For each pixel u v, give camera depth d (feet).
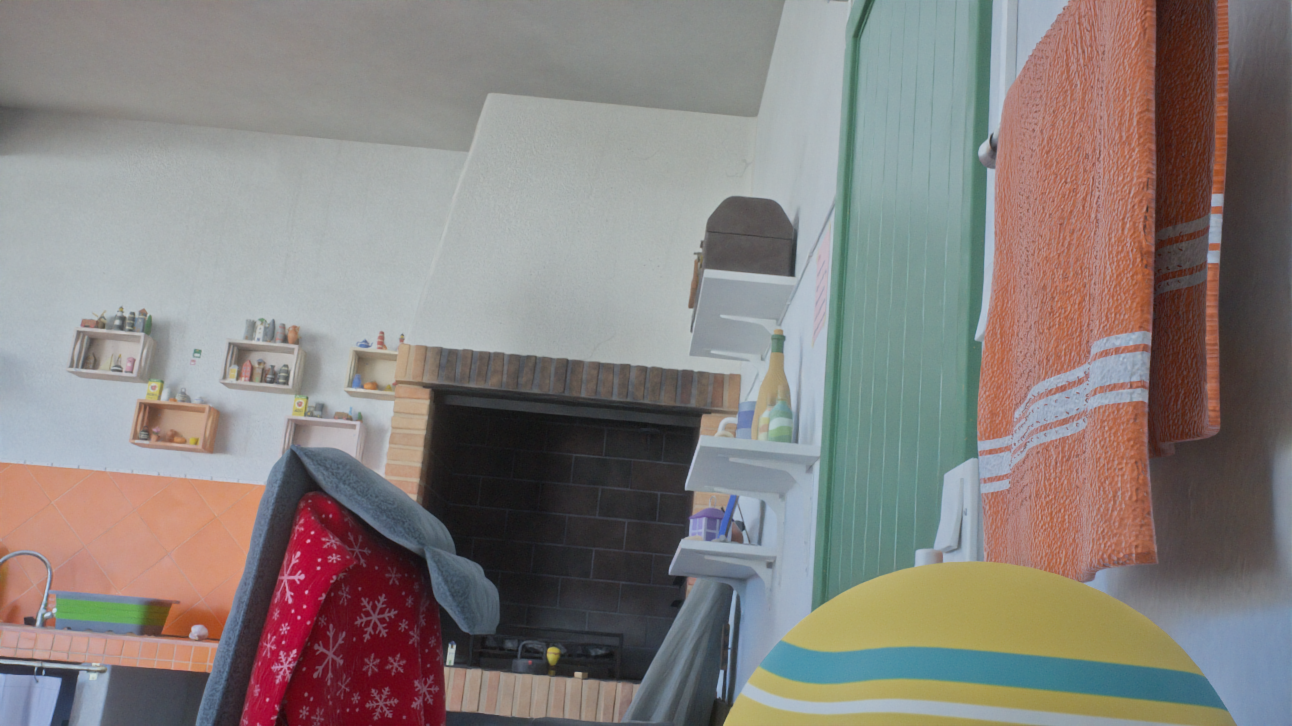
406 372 13.262
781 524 8.070
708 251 8.792
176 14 13.594
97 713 12.513
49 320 15.886
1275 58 1.963
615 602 15.058
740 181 14.477
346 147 16.573
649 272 13.982
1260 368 1.913
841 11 7.580
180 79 15.207
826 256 7.158
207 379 15.773
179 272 16.091
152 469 15.483
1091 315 1.971
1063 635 1.173
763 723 1.283
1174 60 2.022
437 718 7.879
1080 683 1.126
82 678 12.587
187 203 16.315
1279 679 1.778
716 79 13.934
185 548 15.237
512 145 14.521
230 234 16.235
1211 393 1.726
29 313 15.899
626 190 14.359
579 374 13.312
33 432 15.544
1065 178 2.121
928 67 4.746
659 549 15.223
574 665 13.660
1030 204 2.208
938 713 1.116
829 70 7.913
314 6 13.134
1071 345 2.012
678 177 14.457
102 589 15.093
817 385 7.058
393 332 15.997
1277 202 1.910
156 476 15.432
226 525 15.319
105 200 16.287
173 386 15.737
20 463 15.421
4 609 15.003
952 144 4.206
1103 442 1.793
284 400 15.741
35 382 15.692
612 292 13.874
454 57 13.976
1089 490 1.803
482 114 14.678
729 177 14.493
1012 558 2.230
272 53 14.292
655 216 14.251
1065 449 1.980
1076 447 1.956
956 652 1.160
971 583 1.257
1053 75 2.224
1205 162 1.916
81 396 15.669
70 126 16.511
